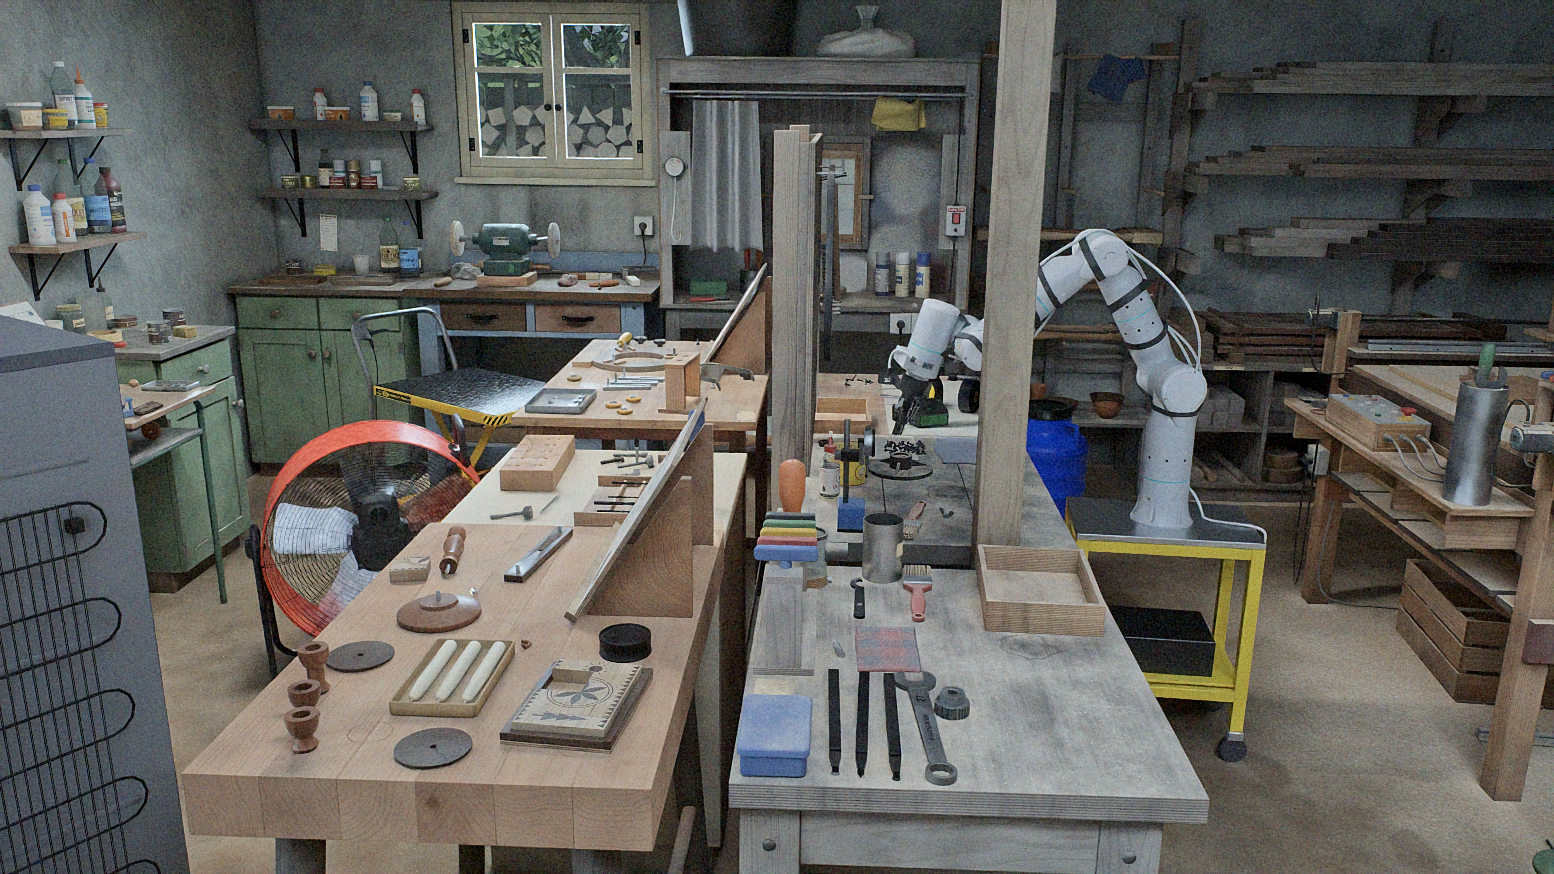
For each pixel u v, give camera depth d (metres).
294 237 5.677
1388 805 2.978
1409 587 3.891
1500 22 5.195
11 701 1.629
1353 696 3.533
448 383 4.524
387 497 3.379
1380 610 4.147
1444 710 3.456
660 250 5.001
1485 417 2.812
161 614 3.995
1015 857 1.566
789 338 2.247
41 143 3.989
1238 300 5.569
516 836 1.515
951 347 3.056
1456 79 4.891
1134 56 5.045
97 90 4.282
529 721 1.592
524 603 2.037
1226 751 3.160
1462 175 5.021
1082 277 2.935
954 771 1.515
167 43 4.718
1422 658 3.740
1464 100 4.958
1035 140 2.007
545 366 5.797
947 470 2.780
